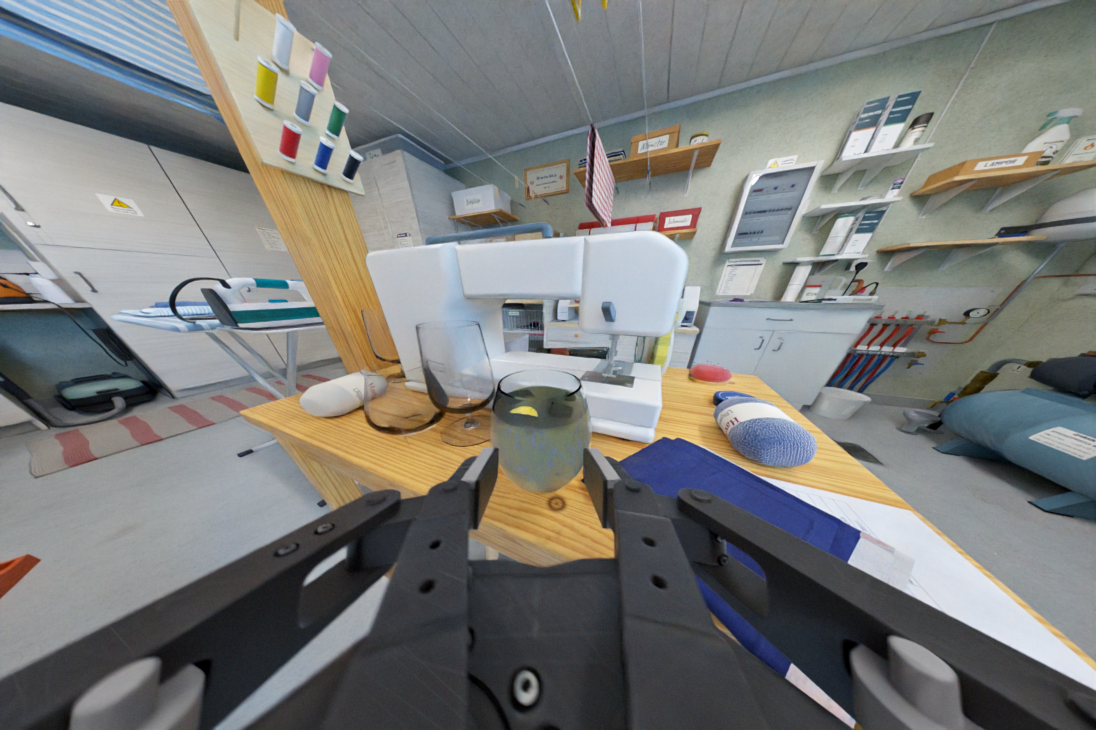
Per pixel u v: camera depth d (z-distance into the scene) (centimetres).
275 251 194.8
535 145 164.9
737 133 127.3
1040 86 92.4
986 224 110.6
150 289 149.7
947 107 101.1
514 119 143.5
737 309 128.6
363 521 5.6
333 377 211.0
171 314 67.5
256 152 33.1
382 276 30.5
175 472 99.8
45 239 121.9
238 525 76.9
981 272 117.1
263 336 197.6
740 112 123.7
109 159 132.0
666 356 35.9
